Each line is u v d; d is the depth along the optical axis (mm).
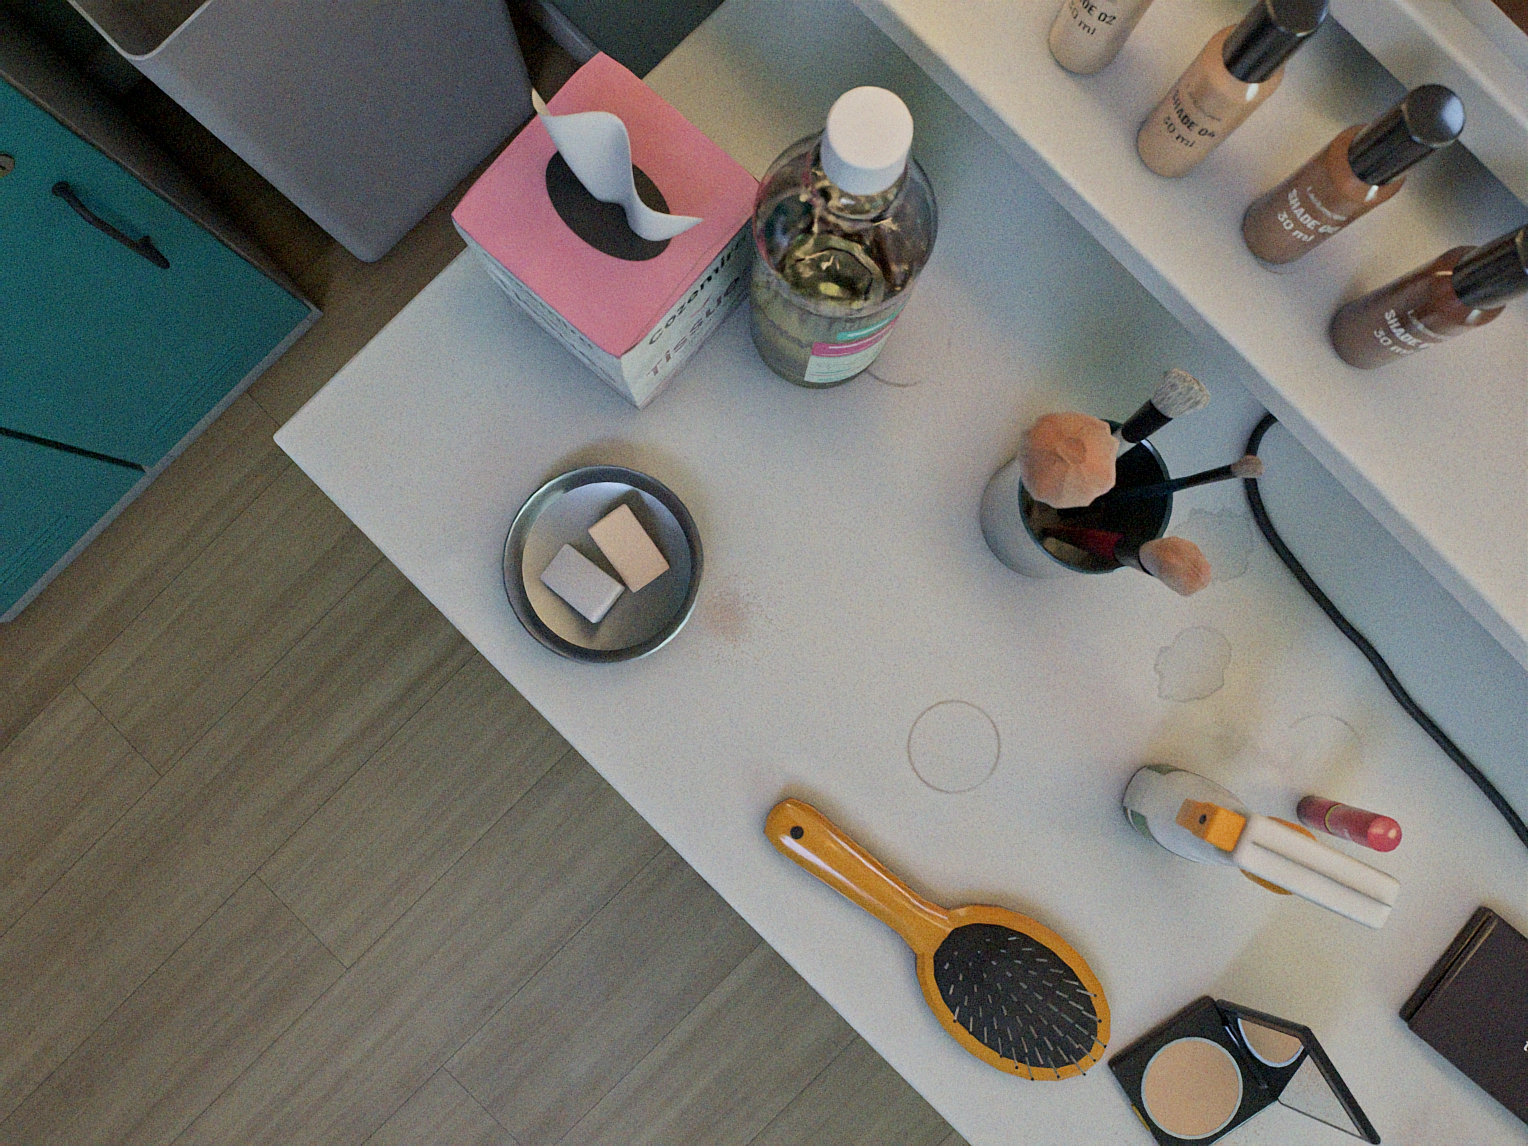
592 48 1346
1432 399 472
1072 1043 587
